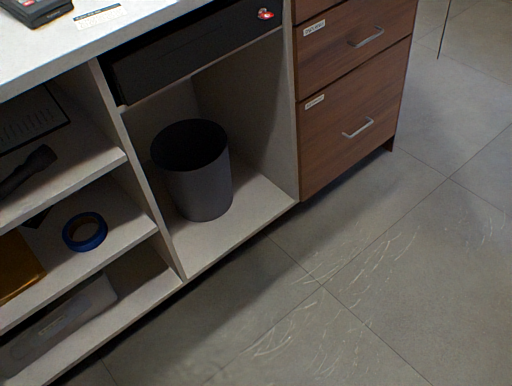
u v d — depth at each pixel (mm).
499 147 1755
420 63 2151
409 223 1568
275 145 1435
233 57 1334
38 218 1237
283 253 1540
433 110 1928
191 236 1495
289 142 1355
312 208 1652
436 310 1356
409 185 1676
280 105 1278
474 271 1425
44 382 1224
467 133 1821
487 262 1441
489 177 1663
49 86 1185
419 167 1728
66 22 810
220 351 1341
